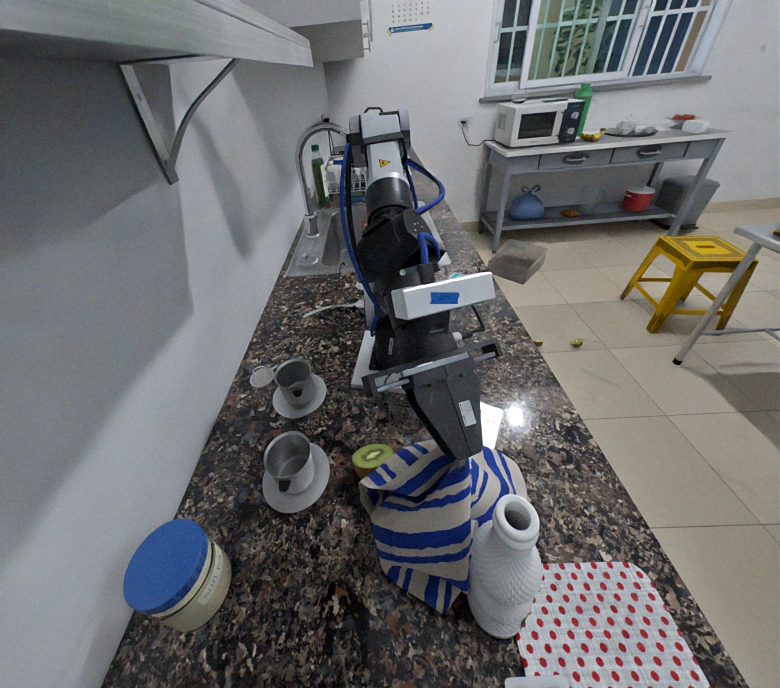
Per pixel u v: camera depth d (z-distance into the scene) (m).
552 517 0.389
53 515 0.279
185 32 0.144
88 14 0.094
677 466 1.196
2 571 0.240
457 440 0.289
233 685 0.301
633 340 1.725
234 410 0.558
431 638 0.315
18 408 0.258
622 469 1.204
